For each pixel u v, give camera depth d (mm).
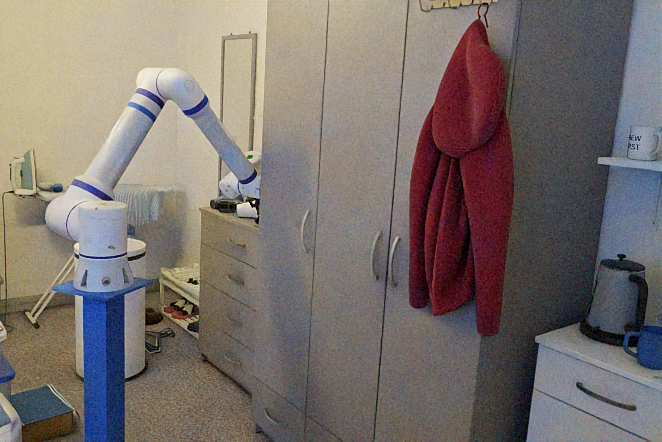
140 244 3221
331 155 2196
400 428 2010
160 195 4207
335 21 2129
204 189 4275
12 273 4039
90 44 4079
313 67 2244
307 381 2413
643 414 1564
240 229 3020
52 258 4177
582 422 1698
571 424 1725
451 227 1641
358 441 2185
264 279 2608
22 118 3910
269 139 2505
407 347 1959
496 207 1562
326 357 2301
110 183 2295
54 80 3984
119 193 3967
